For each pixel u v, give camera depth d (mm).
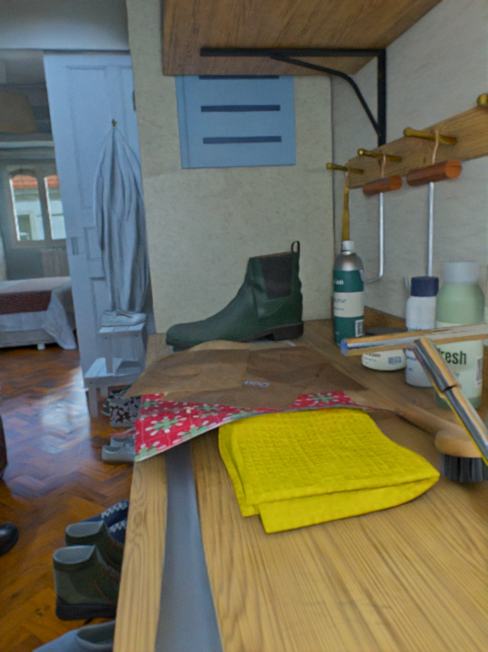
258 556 305
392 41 749
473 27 572
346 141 973
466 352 504
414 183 627
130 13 930
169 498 371
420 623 247
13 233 7555
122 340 3339
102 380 2805
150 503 373
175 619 254
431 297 583
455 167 555
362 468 362
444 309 509
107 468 2174
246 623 253
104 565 1332
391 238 819
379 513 343
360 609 258
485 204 578
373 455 383
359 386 612
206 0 586
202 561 297
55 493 1982
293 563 297
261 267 854
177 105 958
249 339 859
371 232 894
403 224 775
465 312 497
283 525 325
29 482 2085
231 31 679
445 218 660
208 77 953
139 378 697
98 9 2928
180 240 1020
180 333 837
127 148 3024
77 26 2925
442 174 560
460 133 584
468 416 209
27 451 2401
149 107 965
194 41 707
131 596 277
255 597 271
